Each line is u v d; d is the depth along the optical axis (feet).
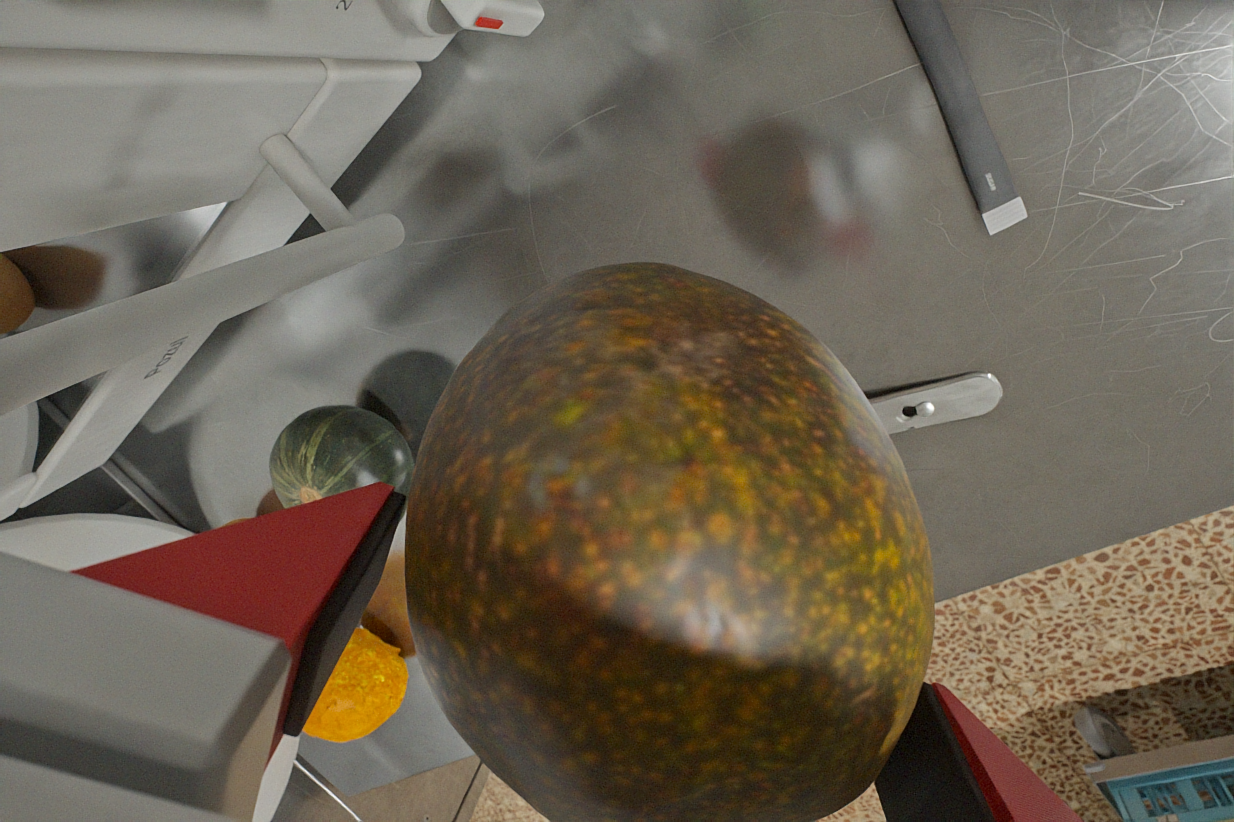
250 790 0.195
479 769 2.327
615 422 0.189
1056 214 0.690
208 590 0.195
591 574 0.179
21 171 0.428
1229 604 3.551
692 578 0.179
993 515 0.871
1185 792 3.445
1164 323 0.709
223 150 0.583
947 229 0.726
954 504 0.880
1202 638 3.689
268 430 1.198
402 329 1.004
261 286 0.523
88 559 1.228
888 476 0.219
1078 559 3.678
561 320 0.227
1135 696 3.991
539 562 0.183
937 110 0.677
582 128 0.787
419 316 0.984
